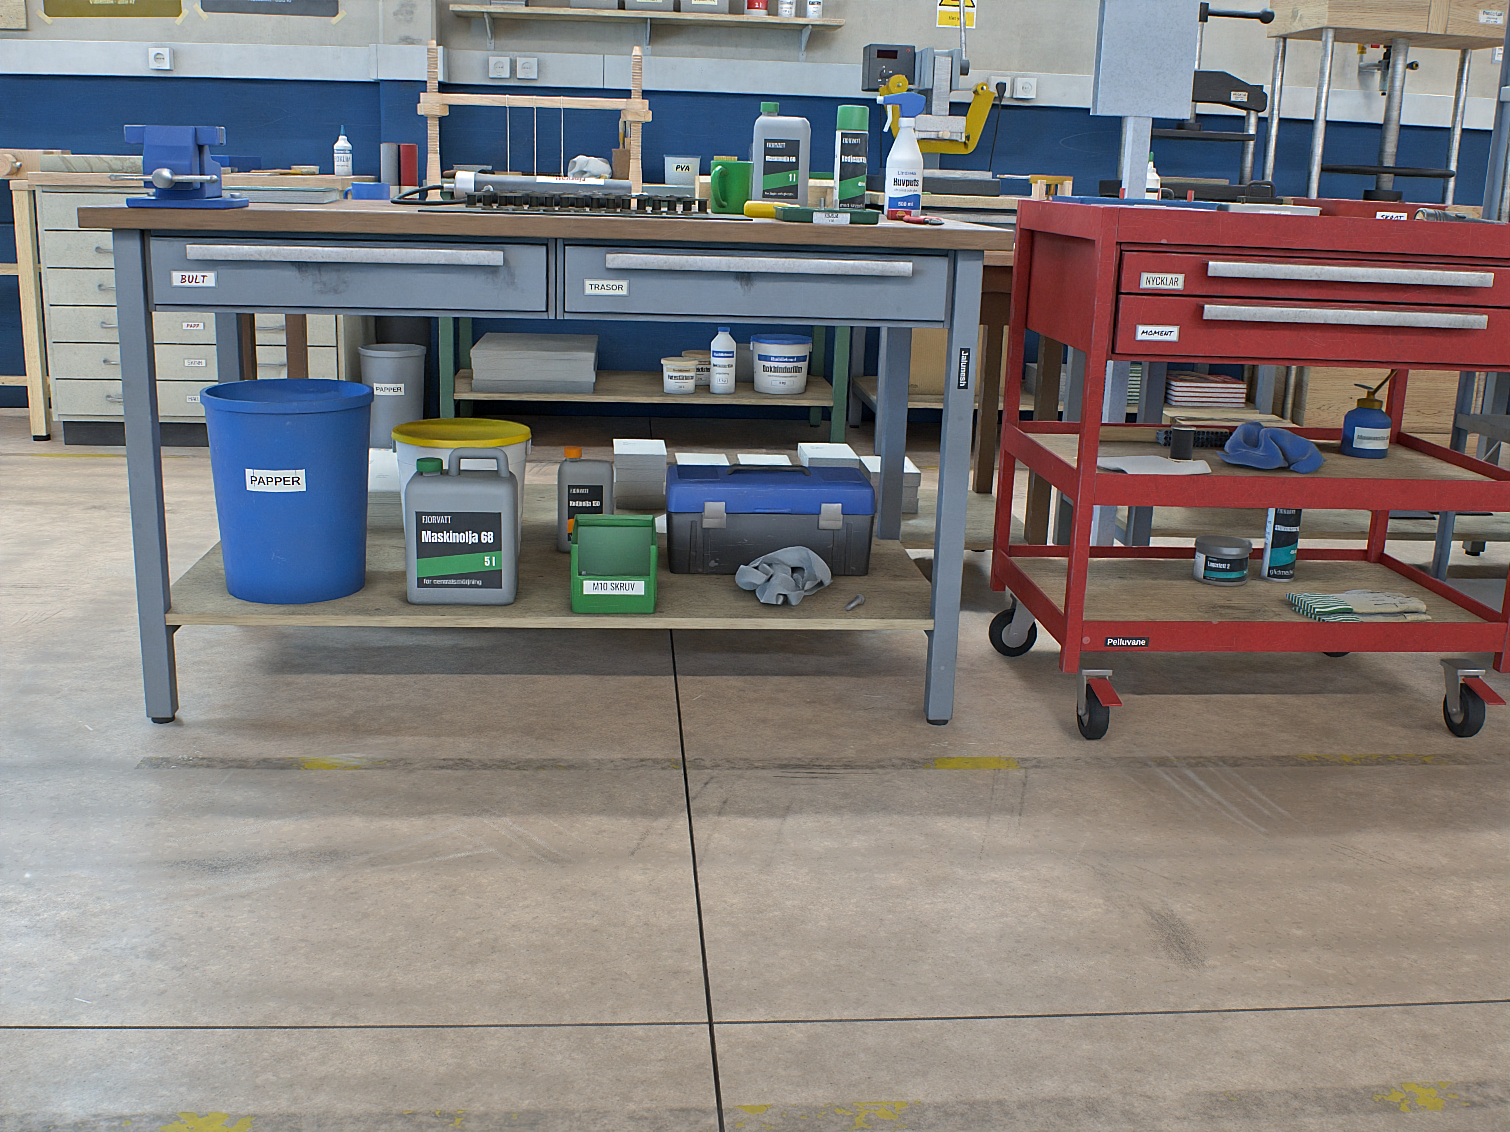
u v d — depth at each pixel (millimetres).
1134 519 3412
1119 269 2493
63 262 4811
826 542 2911
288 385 2783
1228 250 2471
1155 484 2548
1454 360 2537
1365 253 2492
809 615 2668
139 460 2474
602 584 2619
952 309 2541
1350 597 2805
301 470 2561
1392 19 5080
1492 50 5834
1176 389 5327
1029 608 2846
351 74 5447
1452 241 2483
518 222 2390
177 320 4890
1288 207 2746
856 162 2964
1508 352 2542
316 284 2426
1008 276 3270
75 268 5078
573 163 5490
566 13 5275
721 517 2872
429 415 5433
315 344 4949
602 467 2994
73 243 4799
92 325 4870
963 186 5185
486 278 2447
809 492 2882
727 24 5479
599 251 2451
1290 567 2998
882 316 2518
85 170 4764
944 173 5188
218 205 2338
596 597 2627
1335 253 2488
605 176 5012
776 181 2963
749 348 5704
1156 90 3082
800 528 2898
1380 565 3163
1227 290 2472
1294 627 2638
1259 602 2848
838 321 2530
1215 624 2624
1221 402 5352
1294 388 5424
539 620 2607
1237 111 5754
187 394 4954
